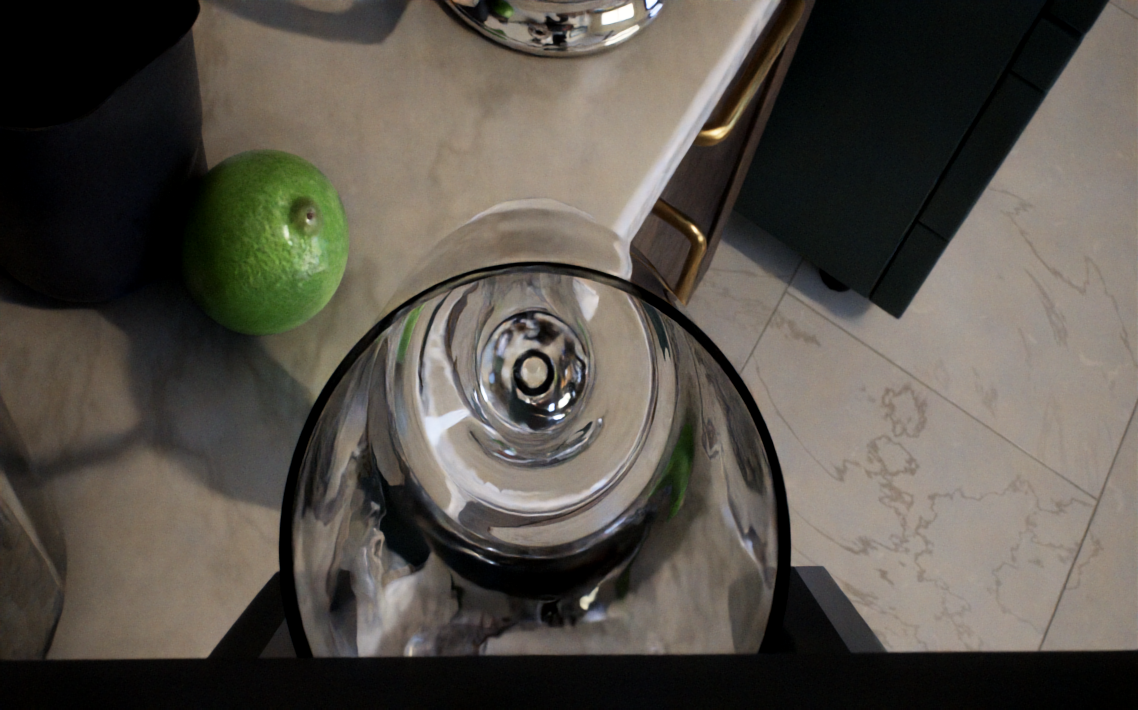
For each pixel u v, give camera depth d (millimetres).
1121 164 1714
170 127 408
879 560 1466
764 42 682
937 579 1466
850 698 70
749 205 1515
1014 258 1638
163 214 431
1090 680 71
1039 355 1590
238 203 415
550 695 70
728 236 1598
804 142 1394
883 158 1347
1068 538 1505
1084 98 1747
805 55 1308
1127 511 1527
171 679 72
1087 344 1605
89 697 71
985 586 1470
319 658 75
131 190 410
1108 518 1521
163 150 411
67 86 474
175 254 452
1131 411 1577
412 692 71
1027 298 1619
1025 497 1517
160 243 440
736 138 1144
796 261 1597
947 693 70
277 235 415
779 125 1397
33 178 390
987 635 1449
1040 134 1715
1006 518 1505
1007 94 1205
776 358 1544
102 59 467
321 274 426
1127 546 1510
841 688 71
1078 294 1630
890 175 1358
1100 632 1467
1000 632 1452
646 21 528
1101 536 1511
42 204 401
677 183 942
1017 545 1494
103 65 469
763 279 1582
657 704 69
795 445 1506
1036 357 1589
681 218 842
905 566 1467
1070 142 1717
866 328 1574
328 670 73
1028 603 1469
